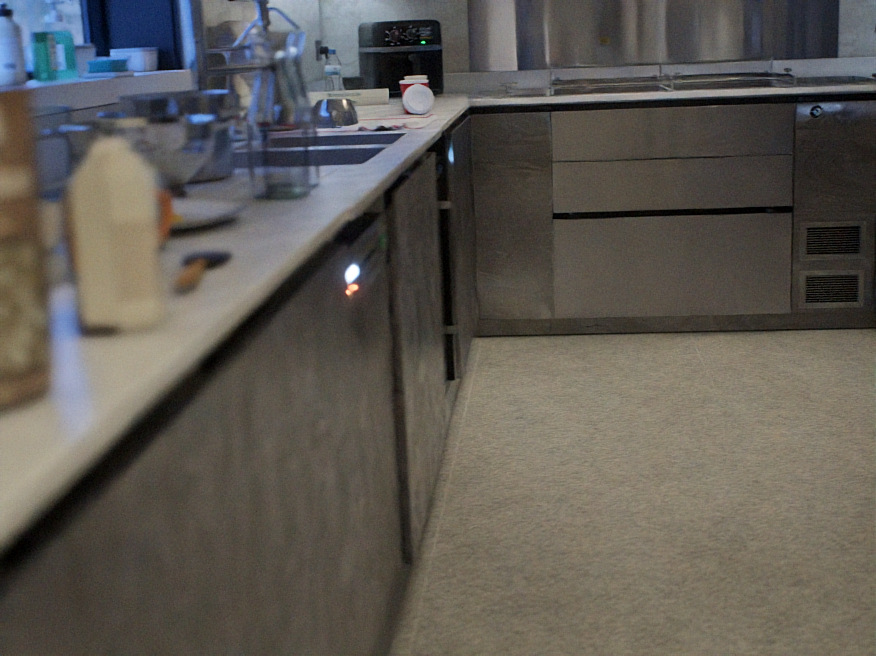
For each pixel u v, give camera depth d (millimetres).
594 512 3203
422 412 2981
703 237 4903
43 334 933
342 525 1874
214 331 1182
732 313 4958
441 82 5219
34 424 885
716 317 4997
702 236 4903
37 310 927
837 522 3074
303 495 1599
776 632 2536
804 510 3158
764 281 4921
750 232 4884
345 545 1896
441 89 5224
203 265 1424
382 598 2407
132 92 3050
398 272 2600
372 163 2601
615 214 4959
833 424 3814
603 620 2619
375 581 2324
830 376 4324
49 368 942
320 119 3698
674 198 4880
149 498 1005
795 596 2690
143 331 1159
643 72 5443
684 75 5346
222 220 1861
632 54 5441
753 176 4837
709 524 3095
